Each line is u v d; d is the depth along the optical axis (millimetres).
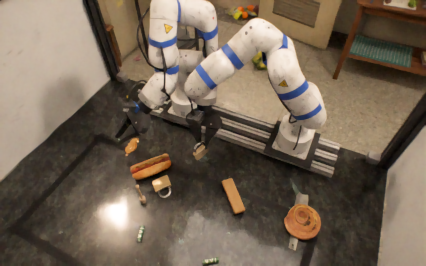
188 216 979
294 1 2841
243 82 2674
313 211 953
